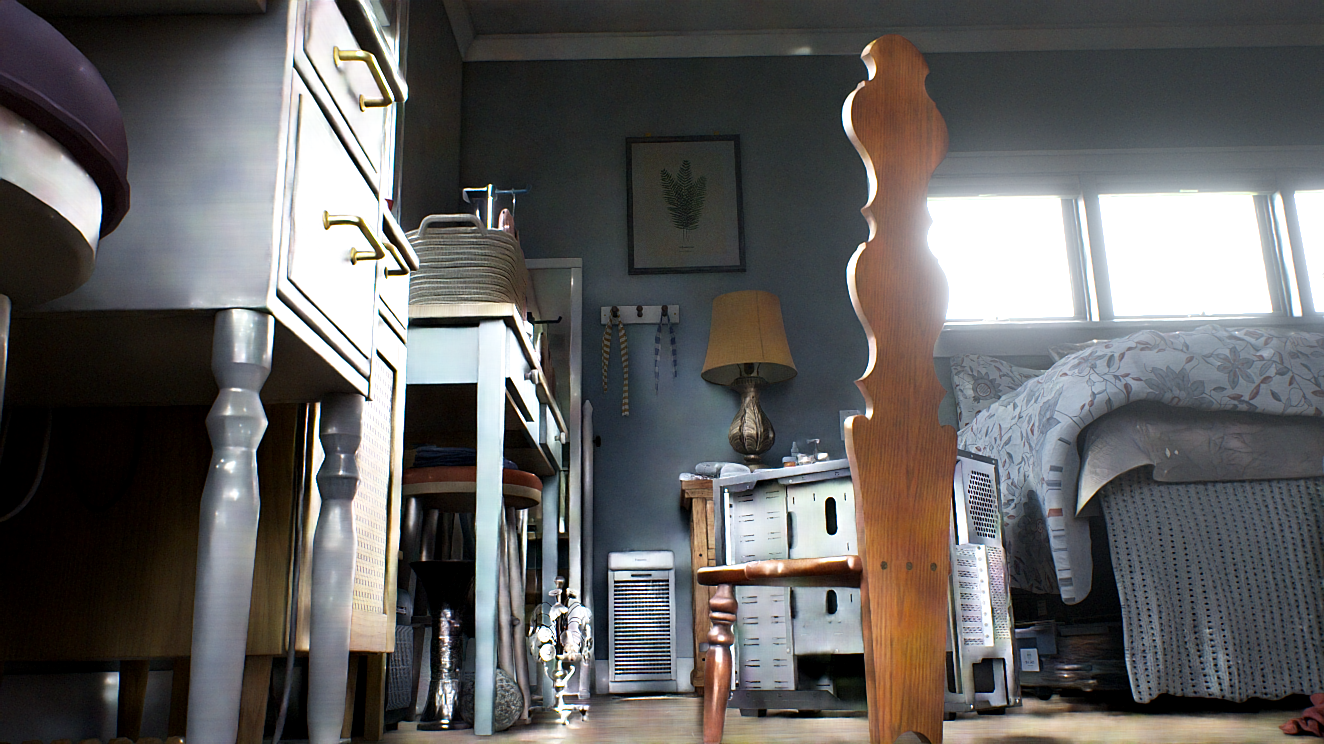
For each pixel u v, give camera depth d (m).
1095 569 2.071
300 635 1.129
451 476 2.124
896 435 1.490
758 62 4.498
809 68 4.491
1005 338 4.178
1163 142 4.407
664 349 4.186
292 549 1.151
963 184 4.373
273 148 0.871
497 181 4.363
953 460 1.535
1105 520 1.939
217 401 0.828
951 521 1.985
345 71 1.053
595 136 4.413
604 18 4.367
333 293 0.999
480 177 4.368
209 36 0.896
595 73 4.485
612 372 4.163
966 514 2.036
